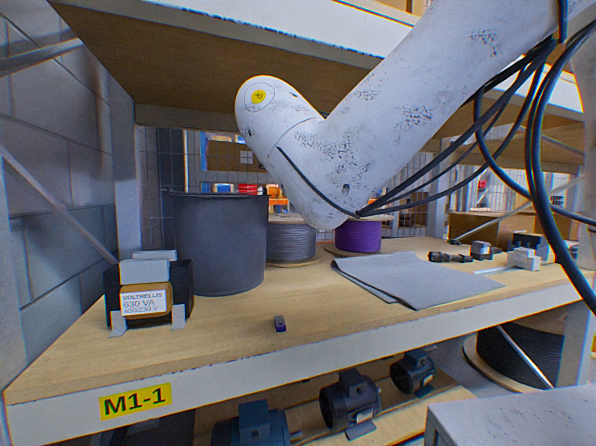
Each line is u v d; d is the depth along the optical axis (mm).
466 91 212
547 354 1201
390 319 530
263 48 554
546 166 1863
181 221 598
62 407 336
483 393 1230
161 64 628
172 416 1085
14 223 474
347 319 515
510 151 1471
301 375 467
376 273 785
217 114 1008
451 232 1543
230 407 984
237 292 633
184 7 335
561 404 295
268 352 438
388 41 454
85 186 754
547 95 227
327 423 910
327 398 880
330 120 249
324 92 797
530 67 202
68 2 319
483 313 646
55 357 378
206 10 345
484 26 181
